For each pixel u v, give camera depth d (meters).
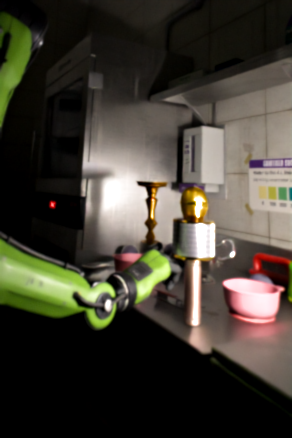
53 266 0.574
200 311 0.762
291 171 1.153
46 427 1.303
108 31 2.611
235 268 1.282
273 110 1.245
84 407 1.092
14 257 0.521
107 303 0.596
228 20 1.502
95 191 1.350
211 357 0.645
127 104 1.465
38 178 1.841
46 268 0.558
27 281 0.523
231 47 1.465
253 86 1.259
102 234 1.342
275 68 1.068
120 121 1.439
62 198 1.487
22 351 1.680
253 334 0.729
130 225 1.403
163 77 1.571
